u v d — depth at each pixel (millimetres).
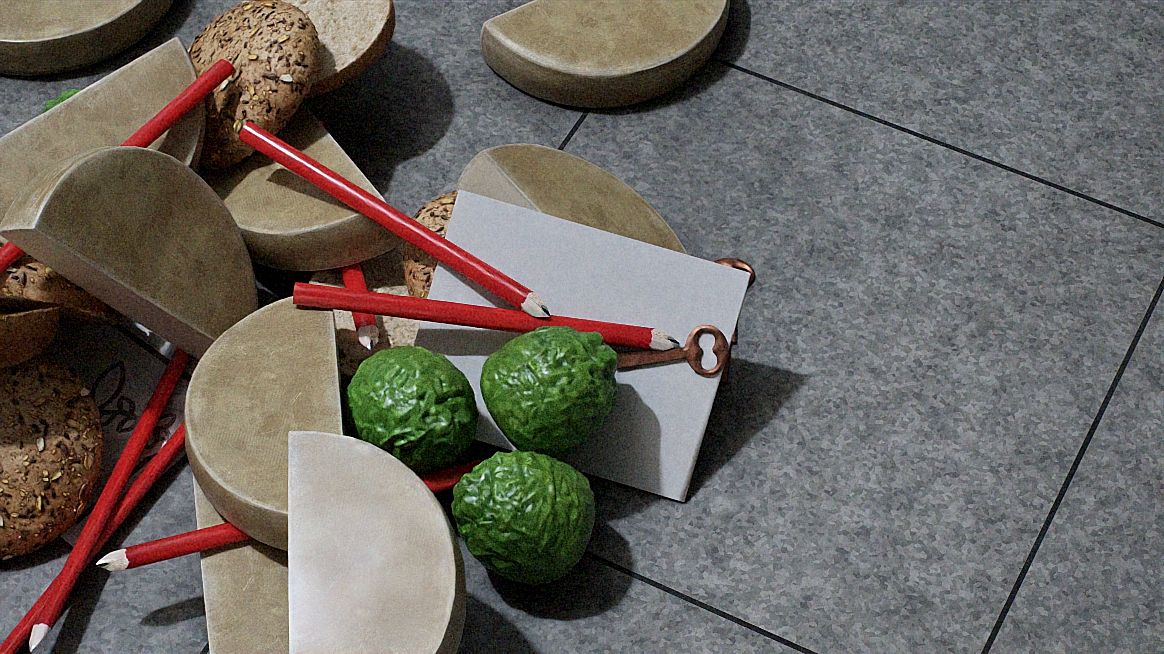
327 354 1068
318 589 959
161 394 1109
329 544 968
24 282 1063
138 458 1088
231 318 1108
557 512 1023
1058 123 1226
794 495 1089
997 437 1108
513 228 1098
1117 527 1077
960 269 1168
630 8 1237
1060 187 1200
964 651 1039
